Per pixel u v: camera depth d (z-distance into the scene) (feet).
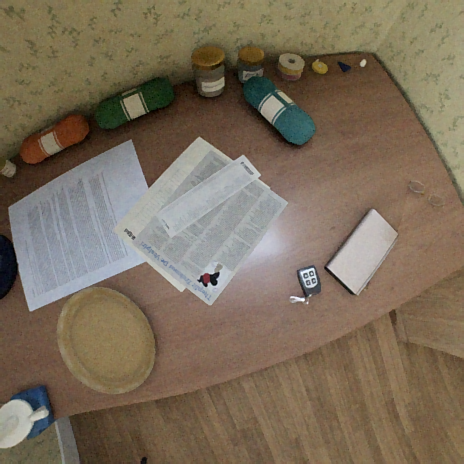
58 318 1.752
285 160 2.028
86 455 3.561
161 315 1.782
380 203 1.967
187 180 1.982
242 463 3.587
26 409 1.428
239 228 1.911
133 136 2.067
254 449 3.650
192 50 1.889
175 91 2.165
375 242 1.835
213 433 3.718
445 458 3.605
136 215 1.925
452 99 1.818
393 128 2.126
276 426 3.752
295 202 1.958
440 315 2.830
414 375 3.901
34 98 1.642
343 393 3.871
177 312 1.789
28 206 1.938
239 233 1.904
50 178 1.992
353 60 2.304
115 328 1.734
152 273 1.842
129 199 1.952
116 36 1.476
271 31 1.895
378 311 1.792
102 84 1.865
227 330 1.767
